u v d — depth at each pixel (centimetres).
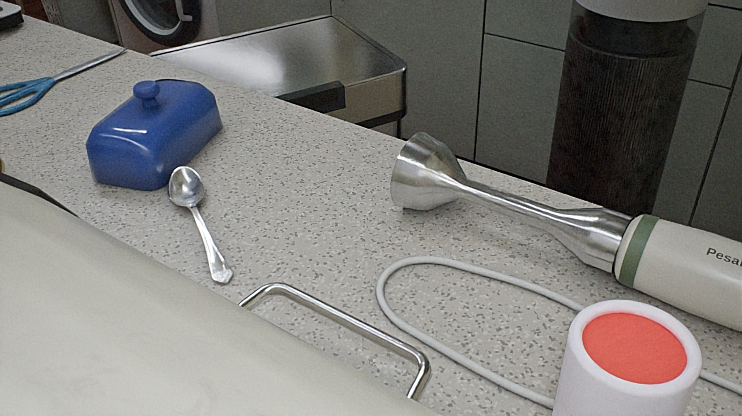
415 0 182.9
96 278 26.6
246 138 65.6
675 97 131.2
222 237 53.5
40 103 72.7
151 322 24.2
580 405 27.3
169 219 55.5
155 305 25.6
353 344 44.2
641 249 44.0
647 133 133.4
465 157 200.2
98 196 58.5
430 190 52.1
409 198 52.8
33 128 68.4
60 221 33.1
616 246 45.3
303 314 46.5
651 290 44.7
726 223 163.3
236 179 60.0
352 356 43.3
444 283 48.5
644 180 140.8
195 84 64.8
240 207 56.6
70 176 61.1
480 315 45.9
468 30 178.0
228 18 230.1
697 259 42.4
